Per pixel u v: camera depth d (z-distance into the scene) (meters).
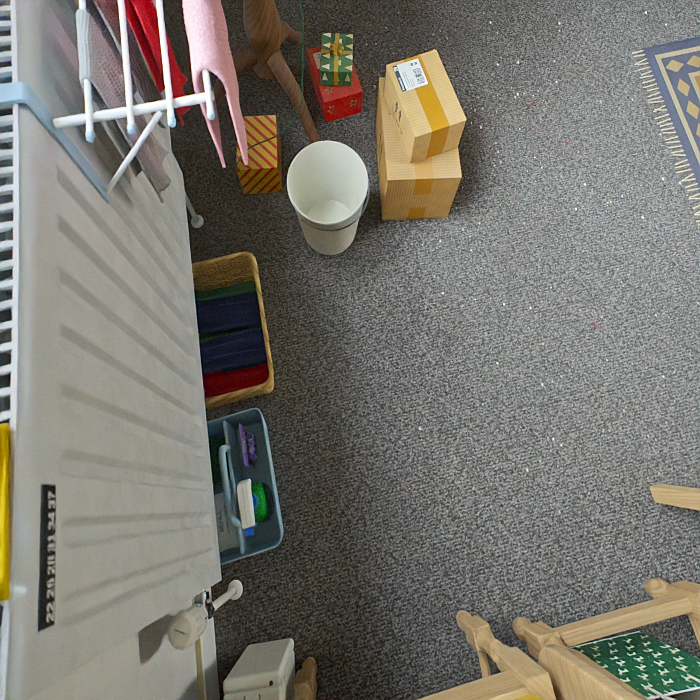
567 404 1.161
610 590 1.045
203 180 1.317
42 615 0.346
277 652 0.898
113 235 0.600
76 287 0.485
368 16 1.501
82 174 0.534
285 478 1.096
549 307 1.232
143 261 0.688
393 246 1.272
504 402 1.158
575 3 1.533
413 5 1.518
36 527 0.357
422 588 1.037
